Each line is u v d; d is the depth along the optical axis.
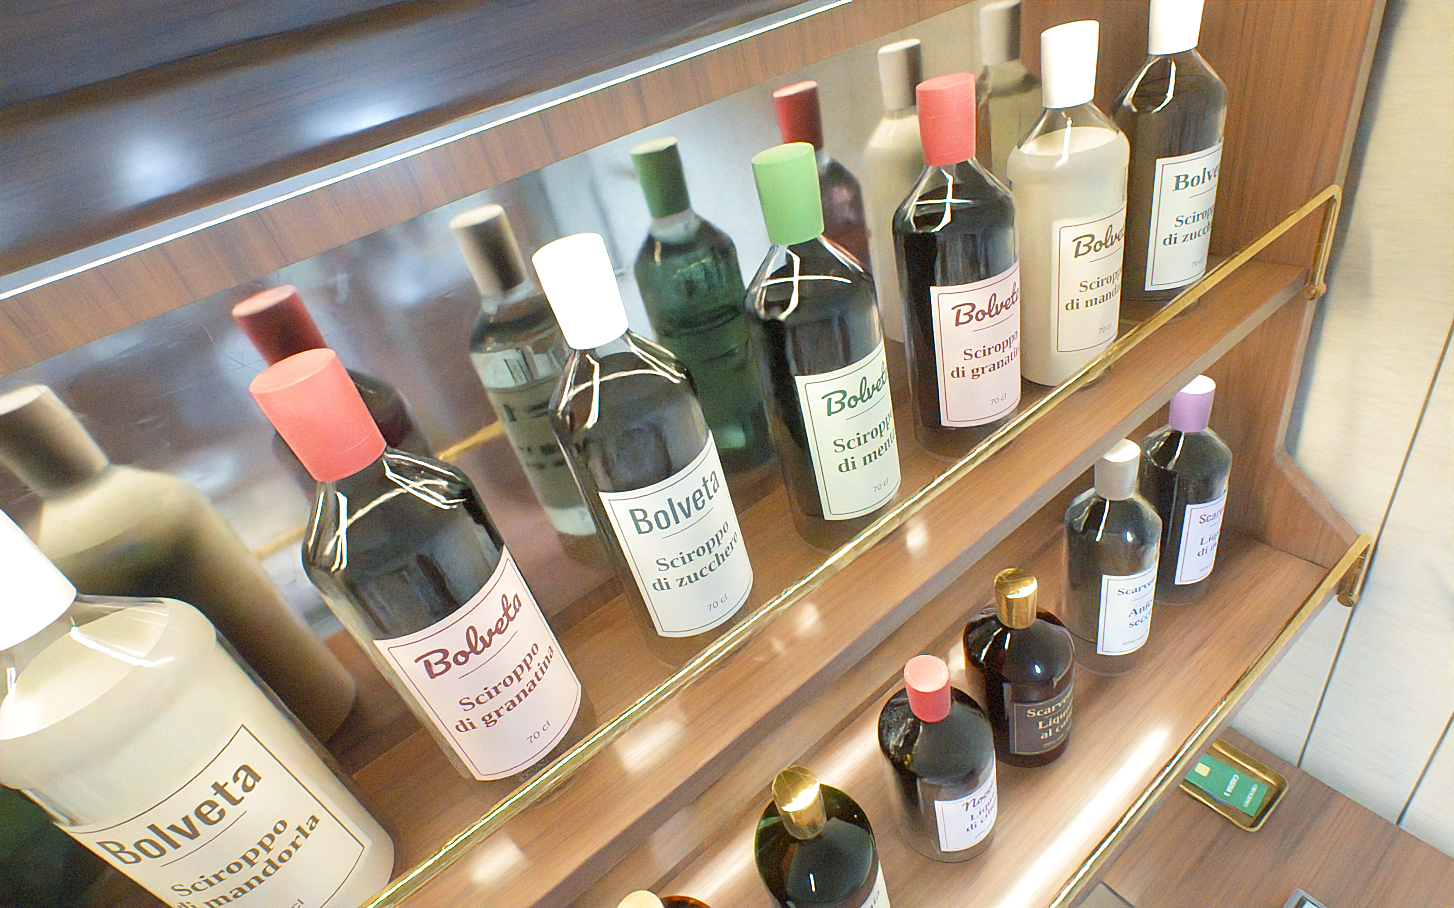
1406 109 0.600
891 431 0.470
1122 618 0.698
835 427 0.441
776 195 0.389
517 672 0.359
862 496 0.472
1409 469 0.727
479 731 0.359
